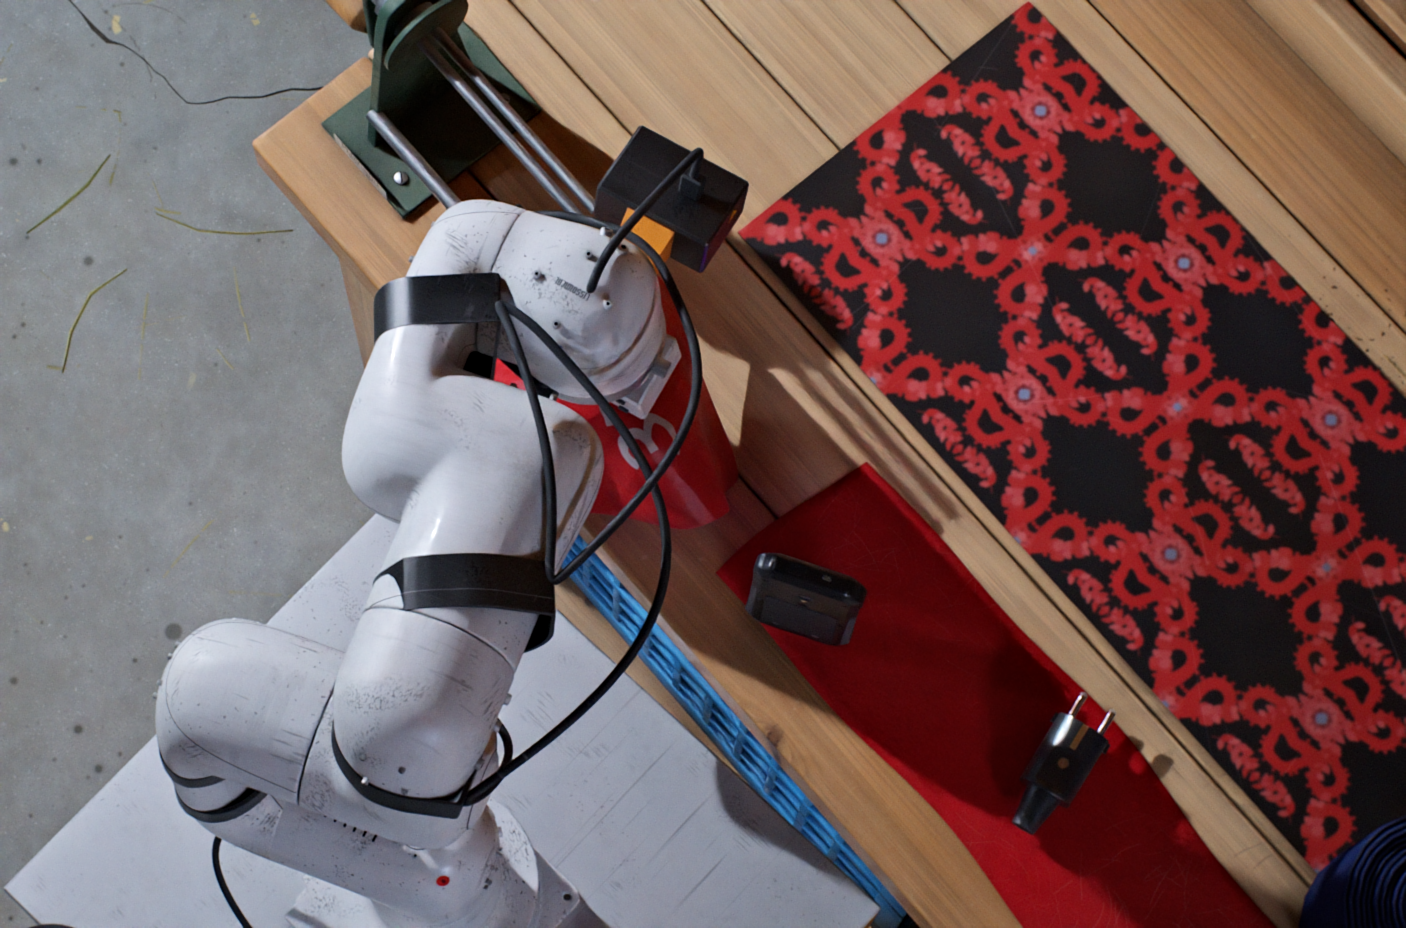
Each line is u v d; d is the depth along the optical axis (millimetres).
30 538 2918
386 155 2069
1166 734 1973
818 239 2054
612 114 2084
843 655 1987
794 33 2092
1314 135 2071
